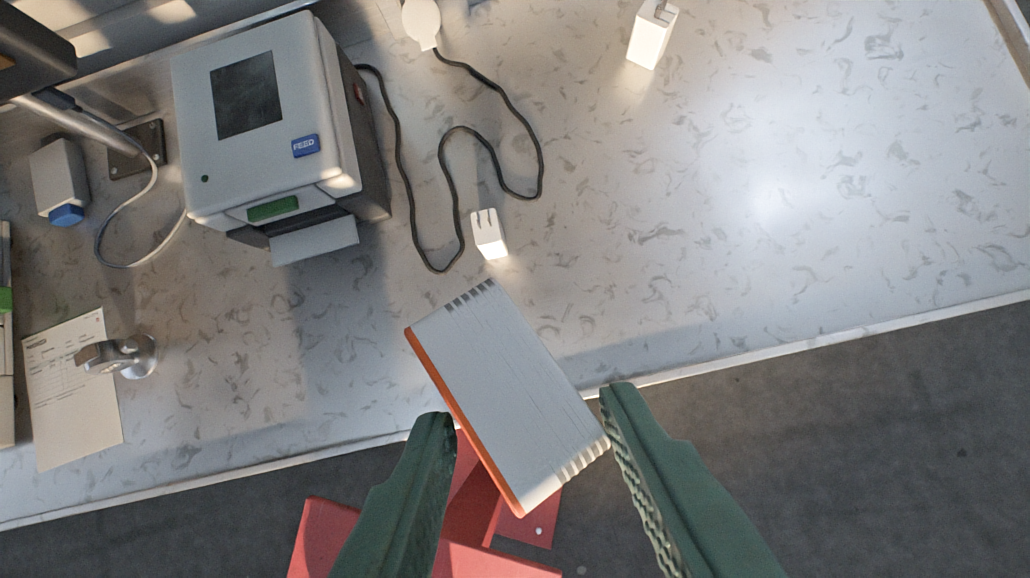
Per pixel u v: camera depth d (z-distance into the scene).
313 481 1.429
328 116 0.419
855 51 0.487
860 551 1.169
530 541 1.288
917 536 1.155
